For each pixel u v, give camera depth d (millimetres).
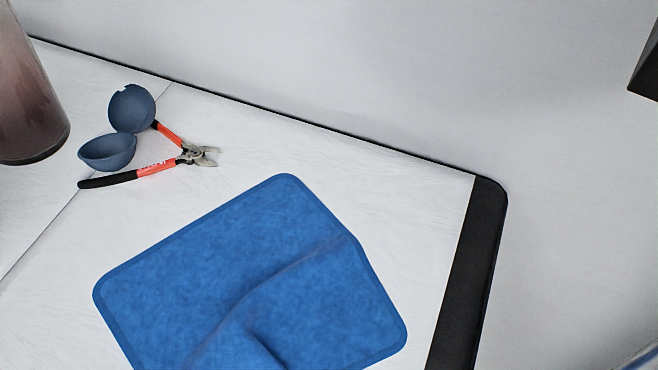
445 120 562
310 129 601
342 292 475
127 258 489
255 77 621
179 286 472
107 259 488
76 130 584
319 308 465
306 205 533
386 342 449
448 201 546
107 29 654
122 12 621
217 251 496
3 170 546
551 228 628
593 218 590
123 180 536
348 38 529
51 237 499
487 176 602
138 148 572
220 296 468
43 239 498
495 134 552
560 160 546
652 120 473
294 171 562
